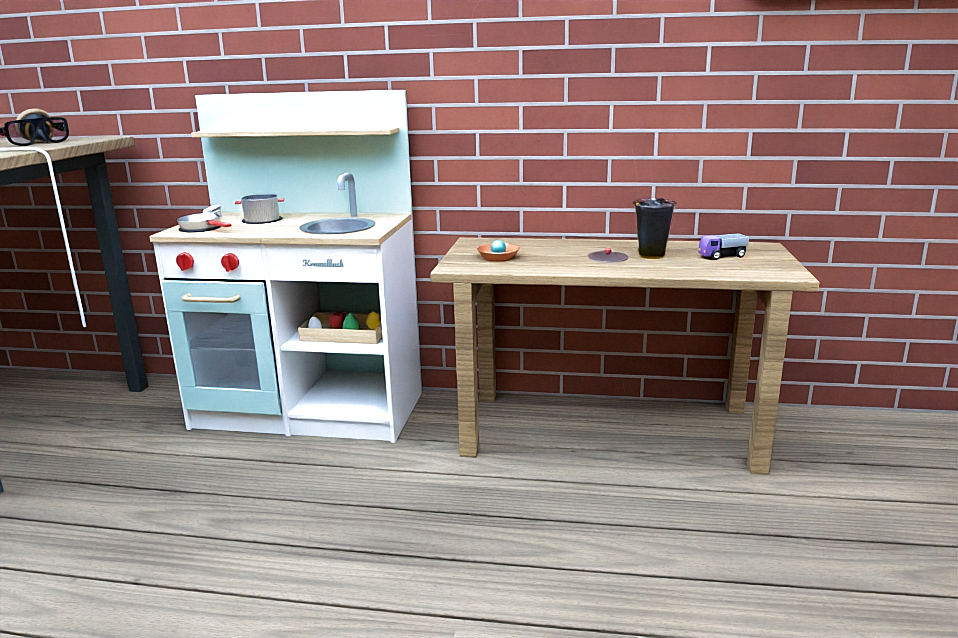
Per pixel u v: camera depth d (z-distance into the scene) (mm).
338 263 1605
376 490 1547
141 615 1195
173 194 1958
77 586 1265
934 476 1542
